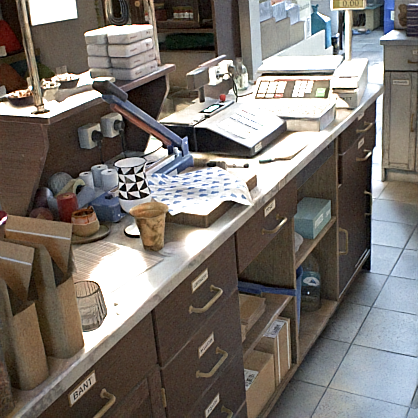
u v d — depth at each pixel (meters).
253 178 1.944
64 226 1.216
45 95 1.821
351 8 2.798
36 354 1.166
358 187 3.024
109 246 1.669
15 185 1.832
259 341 2.331
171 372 1.611
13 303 1.103
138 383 1.495
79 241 1.685
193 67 3.882
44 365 1.188
